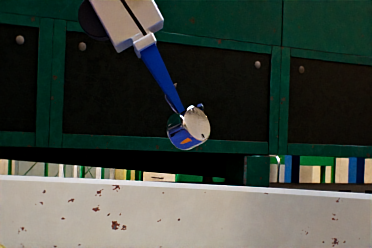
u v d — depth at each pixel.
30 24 1.803
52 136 1.832
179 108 1.003
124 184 1.330
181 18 2.013
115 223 1.316
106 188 1.334
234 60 2.105
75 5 1.861
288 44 2.196
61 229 1.328
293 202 1.235
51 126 1.831
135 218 1.311
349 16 2.314
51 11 1.829
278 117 2.179
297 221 1.224
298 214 1.227
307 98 2.238
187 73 2.028
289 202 1.238
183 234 1.284
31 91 1.809
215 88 2.074
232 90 2.102
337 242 1.188
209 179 2.308
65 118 1.853
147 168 2.487
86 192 1.338
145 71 1.964
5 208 1.345
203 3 2.048
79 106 1.872
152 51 0.985
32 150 3.091
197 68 2.044
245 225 1.255
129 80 1.941
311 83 2.245
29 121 1.807
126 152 2.582
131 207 1.318
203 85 2.054
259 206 1.255
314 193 1.226
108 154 2.665
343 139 2.310
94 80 1.892
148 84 1.969
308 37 2.233
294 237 1.219
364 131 2.354
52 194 1.345
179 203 1.299
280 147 2.183
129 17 0.986
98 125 1.898
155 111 1.980
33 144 1.808
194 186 1.301
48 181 1.351
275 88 2.173
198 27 2.040
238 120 2.113
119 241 1.306
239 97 2.114
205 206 1.285
